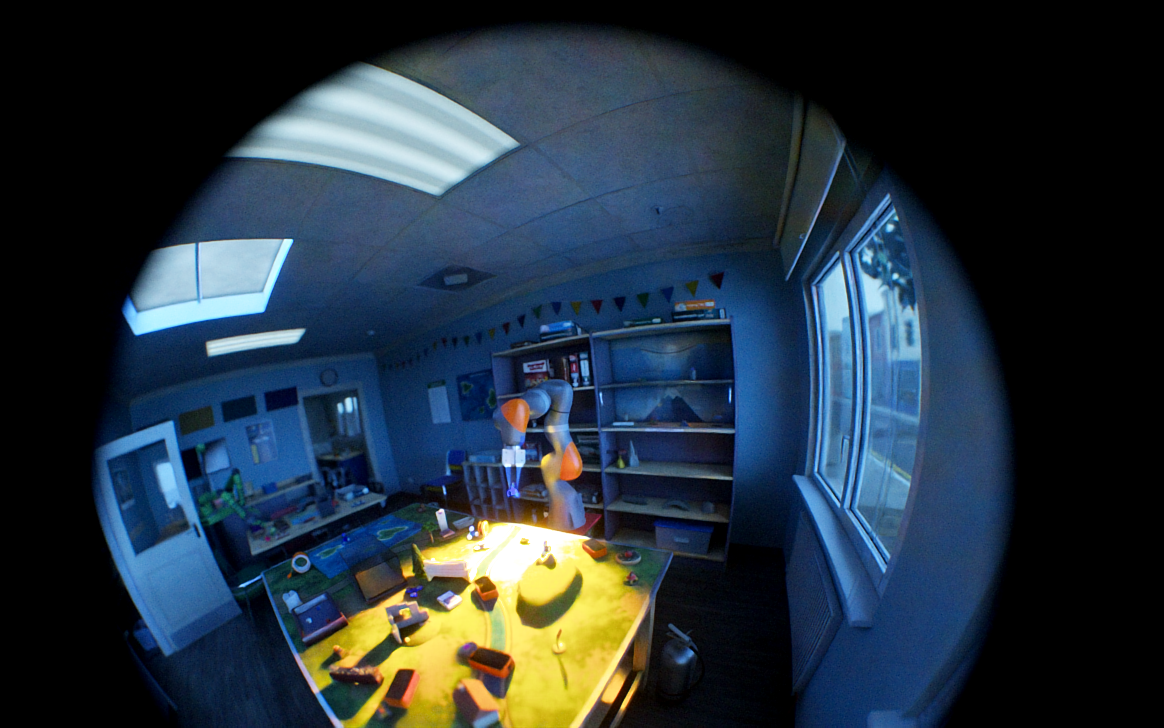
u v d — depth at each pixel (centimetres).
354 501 287.8
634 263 221.9
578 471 167.6
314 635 77.7
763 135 57.3
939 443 35.4
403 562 132.8
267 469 332.0
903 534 53.1
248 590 210.7
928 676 23.6
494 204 128.7
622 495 282.6
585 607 95.2
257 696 114.2
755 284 179.5
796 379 187.1
